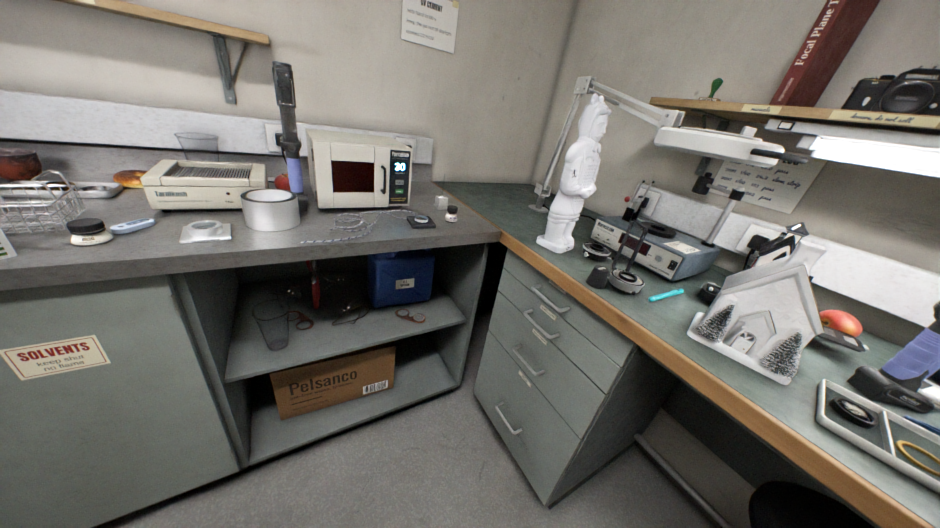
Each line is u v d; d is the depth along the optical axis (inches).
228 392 31.28
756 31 32.55
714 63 35.94
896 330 27.00
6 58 26.64
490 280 72.91
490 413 45.49
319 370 39.65
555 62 54.36
